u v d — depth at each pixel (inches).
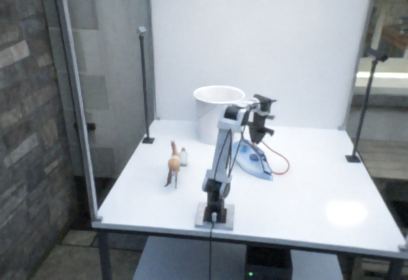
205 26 82.05
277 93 86.61
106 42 94.44
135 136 105.14
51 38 95.65
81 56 96.69
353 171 71.72
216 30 82.13
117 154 108.45
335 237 55.16
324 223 57.88
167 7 81.34
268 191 65.24
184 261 86.25
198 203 61.86
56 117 101.13
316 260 87.34
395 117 93.93
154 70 87.01
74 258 99.56
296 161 74.81
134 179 68.26
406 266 91.25
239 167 72.42
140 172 70.45
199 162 74.00
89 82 99.53
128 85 98.70
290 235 55.27
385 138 96.56
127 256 100.01
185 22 82.21
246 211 60.11
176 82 88.41
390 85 90.08
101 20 92.24
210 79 87.07
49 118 97.95
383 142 93.08
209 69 86.07
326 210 60.77
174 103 90.80
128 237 106.49
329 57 81.83
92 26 93.00
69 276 94.35
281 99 87.12
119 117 103.14
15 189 85.91
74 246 103.47
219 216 55.89
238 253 88.68
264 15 79.67
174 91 89.45
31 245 94.18
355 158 75.27
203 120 78.87
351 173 71.06
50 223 102.38
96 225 57.79
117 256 100.03
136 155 76.36
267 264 71.51
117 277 93.83
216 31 82.22
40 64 92.47
